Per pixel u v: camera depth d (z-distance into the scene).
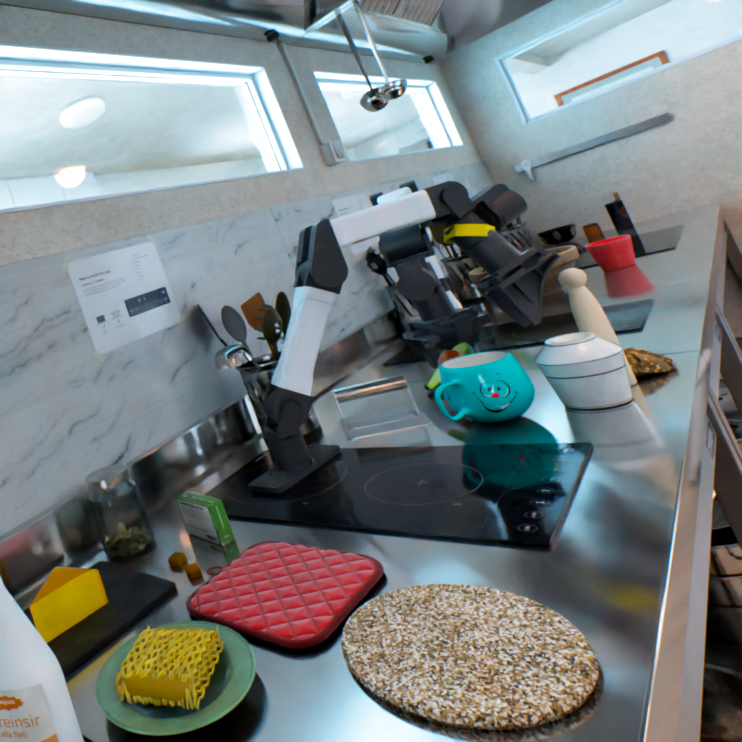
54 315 1.083
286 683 0.517
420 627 0.517
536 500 0.664
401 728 0.432
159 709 0.529
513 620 0.488
